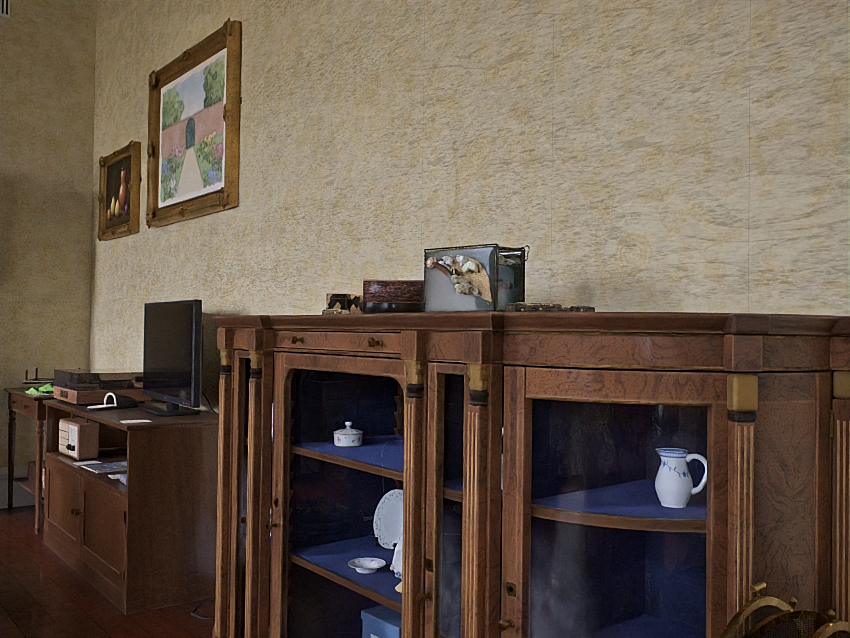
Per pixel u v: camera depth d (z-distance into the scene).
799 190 1.512
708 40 1.670
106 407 3.563
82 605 3.111
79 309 5.042
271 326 2.136
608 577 1.637
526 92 2.084
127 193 4.491
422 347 1.583
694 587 1.621
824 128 1.478
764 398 1.327
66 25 5.001
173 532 3.126
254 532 2.124
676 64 1.730
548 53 2.026
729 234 1.623
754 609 1.203
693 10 1.700
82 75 5.060
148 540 3.064
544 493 1.518
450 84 2.327
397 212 2.518
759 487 1.322
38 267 4.893
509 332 1.443
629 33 1.830
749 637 1.131
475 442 1.437
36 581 3.395
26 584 3.354
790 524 1.341
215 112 3.572
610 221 1.861
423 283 1.908
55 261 4.954
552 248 2.001
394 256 2.525
